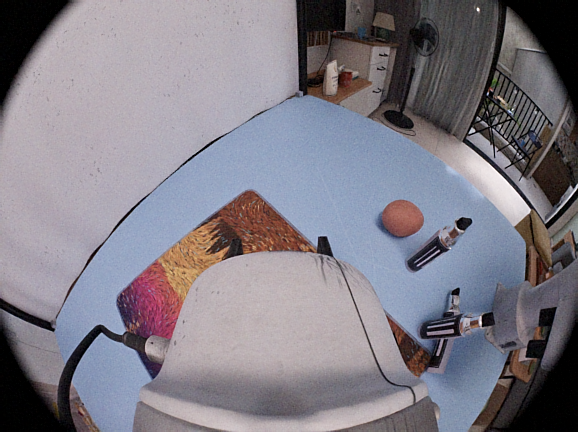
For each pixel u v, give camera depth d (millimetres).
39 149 101
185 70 278
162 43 198
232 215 334
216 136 454
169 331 231
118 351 198
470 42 617
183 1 148
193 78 303
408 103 1791
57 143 137
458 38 714
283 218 327
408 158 399
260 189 363
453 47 811
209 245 307
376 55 986
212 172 394
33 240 128
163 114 307
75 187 211
